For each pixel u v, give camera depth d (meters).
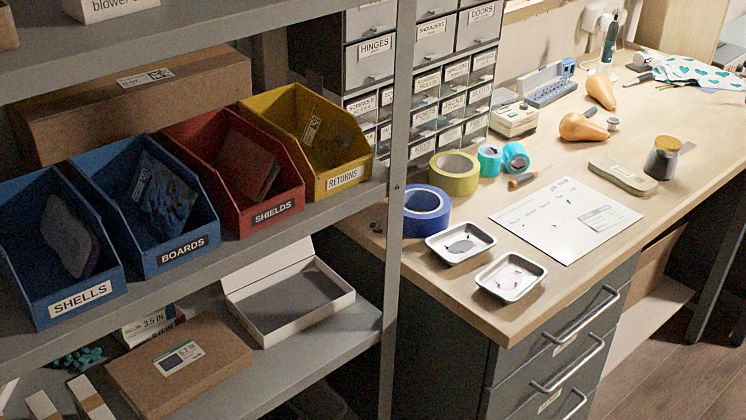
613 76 1.886
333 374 1.667
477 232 1.284
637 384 2.169
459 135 1.513
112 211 0.811
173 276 0.823
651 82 1.888
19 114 0.885
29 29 0.660
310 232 0.938
